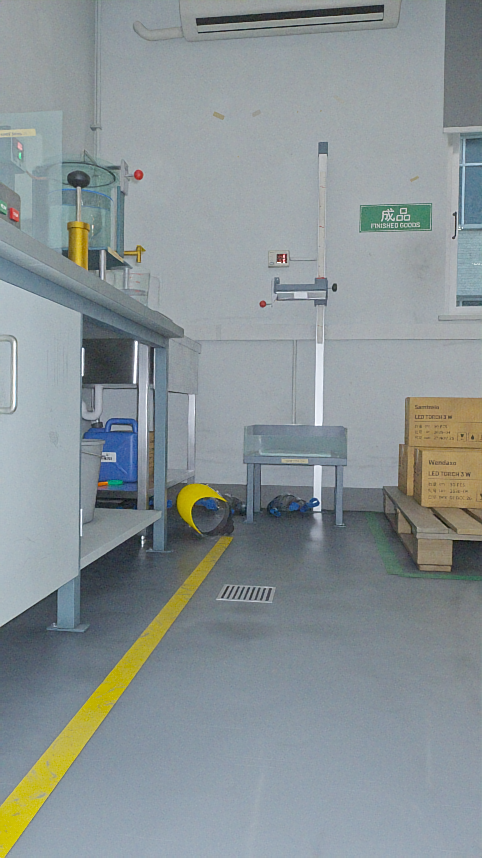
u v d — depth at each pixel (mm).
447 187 3274
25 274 1185
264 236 3343
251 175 3346
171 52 3392
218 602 1685
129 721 1034
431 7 3205
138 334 1912
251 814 799
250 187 3348
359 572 2023
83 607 1627
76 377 1406
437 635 1456
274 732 1005
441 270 3224
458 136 3299
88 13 3348
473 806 822
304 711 1077
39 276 1243
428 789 858
